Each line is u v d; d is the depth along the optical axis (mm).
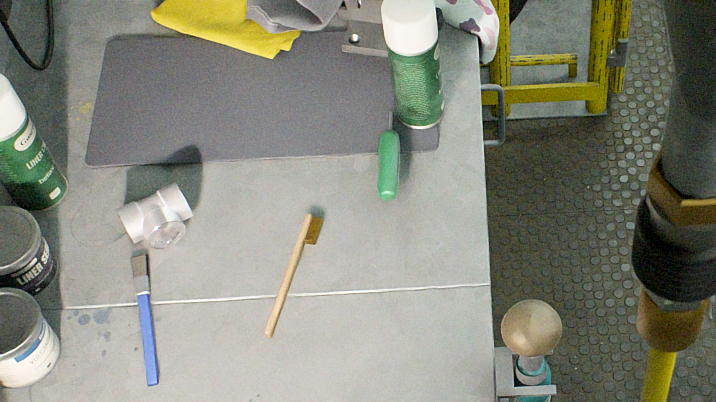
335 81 1572
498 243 2501
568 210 2550
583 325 2391
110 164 1491
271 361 1343
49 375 1331
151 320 1367
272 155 1502
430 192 1477
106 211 1457
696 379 2325
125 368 1337
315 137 1519
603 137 2663
